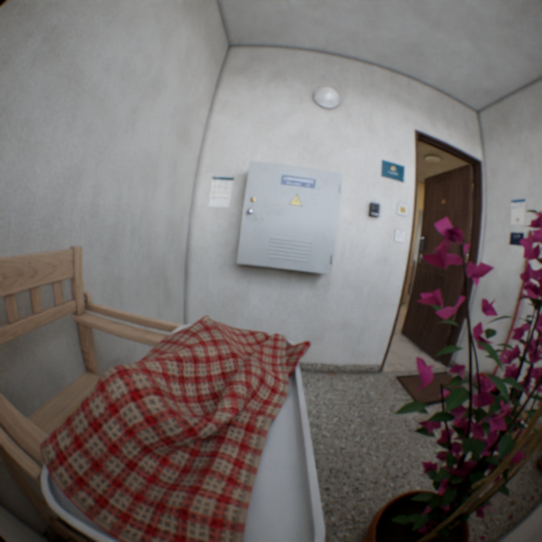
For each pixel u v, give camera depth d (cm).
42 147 28.6
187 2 49.3
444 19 49.8
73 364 48.4
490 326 126.7
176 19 51.7
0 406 9.1
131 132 63.4
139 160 74.6
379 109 131.6
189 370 23.8
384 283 152.0
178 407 18.5
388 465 71.7
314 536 8.3
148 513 8.3
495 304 125.2
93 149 47.7
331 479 67.3
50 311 30.8
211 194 142.8
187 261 149.8
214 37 92.8
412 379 147.4
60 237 43.1
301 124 135.0
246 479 14.4
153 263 103.7
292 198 124.4
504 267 119.0
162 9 40.1
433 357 183.4
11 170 21.7
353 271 150.7
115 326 40.8
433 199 208.7
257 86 129.7
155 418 14.4
